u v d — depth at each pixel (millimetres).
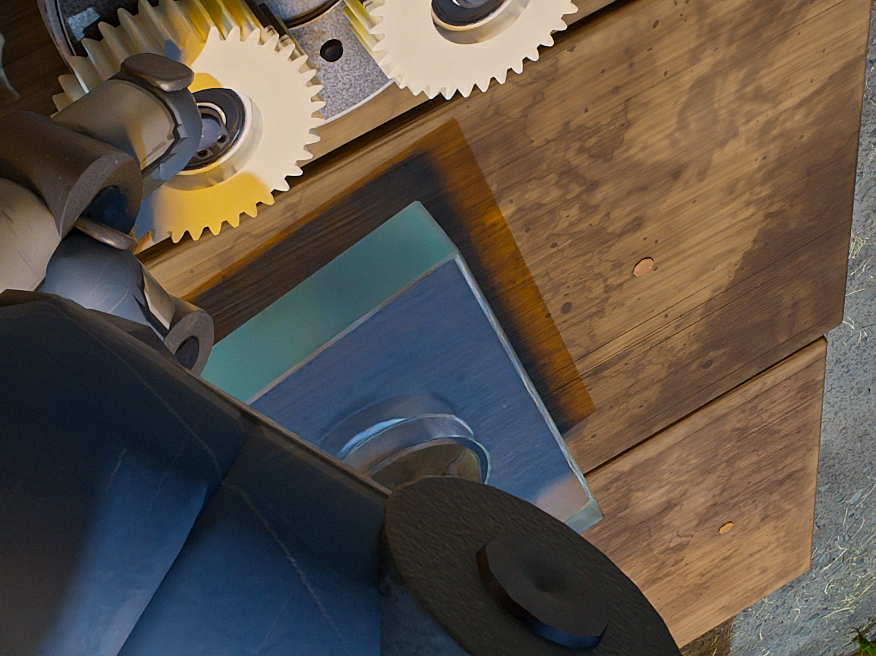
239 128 259
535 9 269
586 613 62
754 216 410
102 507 56
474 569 61
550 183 353
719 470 520
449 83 272
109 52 240
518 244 364
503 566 62
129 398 59
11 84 257
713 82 356
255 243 317
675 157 371
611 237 382
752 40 352
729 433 503
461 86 275
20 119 206
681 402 469
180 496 57
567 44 322
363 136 317
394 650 57
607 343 420
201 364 229
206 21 237
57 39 242
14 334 59
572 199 362
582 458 463
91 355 59
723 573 594
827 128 396
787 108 380
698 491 524
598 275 392
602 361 426
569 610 62
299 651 57
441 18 264
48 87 261
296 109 257
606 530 510
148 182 214
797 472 557
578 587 64
